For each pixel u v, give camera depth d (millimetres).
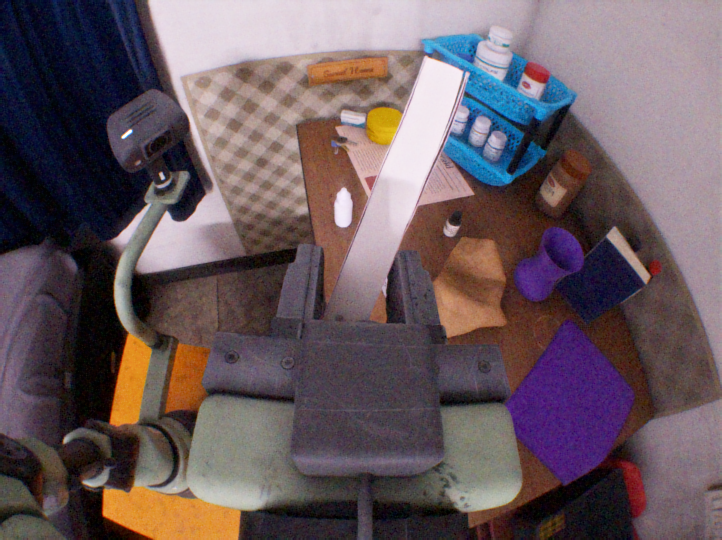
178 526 421
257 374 88
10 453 73
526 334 523
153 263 1195
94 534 437
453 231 597
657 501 362
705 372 321
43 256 619
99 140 604
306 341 74
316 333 75
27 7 219
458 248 593
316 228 612
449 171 710
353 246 145
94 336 795
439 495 66
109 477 233
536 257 516
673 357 409
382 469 58
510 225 644
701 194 323
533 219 658
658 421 430
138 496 438
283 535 54
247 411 79
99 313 856
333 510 61
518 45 684
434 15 600
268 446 73
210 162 849
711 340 318
